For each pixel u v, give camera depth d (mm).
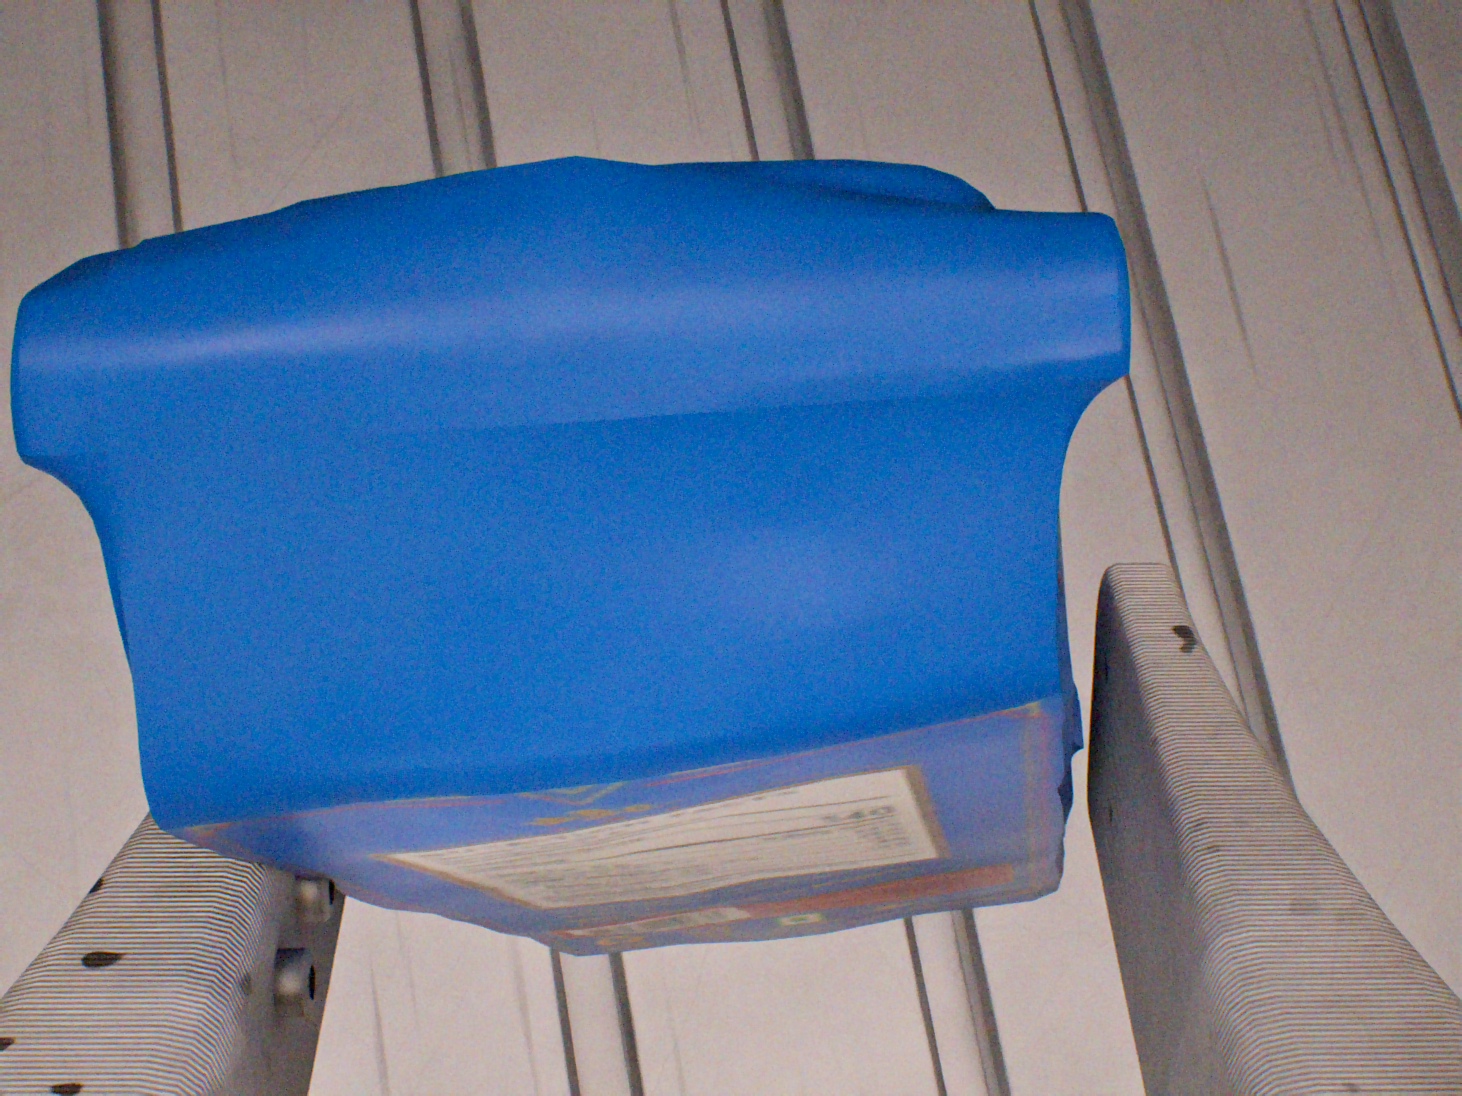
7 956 465
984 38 542
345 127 530
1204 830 126
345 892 138
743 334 103
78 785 477
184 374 106
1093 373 102
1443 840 480
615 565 105
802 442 103
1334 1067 110
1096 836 152
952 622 105
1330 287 522
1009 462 104
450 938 469
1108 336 102
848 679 106
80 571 493
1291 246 526
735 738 107
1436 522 504
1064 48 556
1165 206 528
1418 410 513
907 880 177
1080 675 490
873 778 122
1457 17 547
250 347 105
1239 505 504
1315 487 506
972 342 102
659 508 104
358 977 466
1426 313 521
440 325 104
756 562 105
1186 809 128
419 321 105
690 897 164
